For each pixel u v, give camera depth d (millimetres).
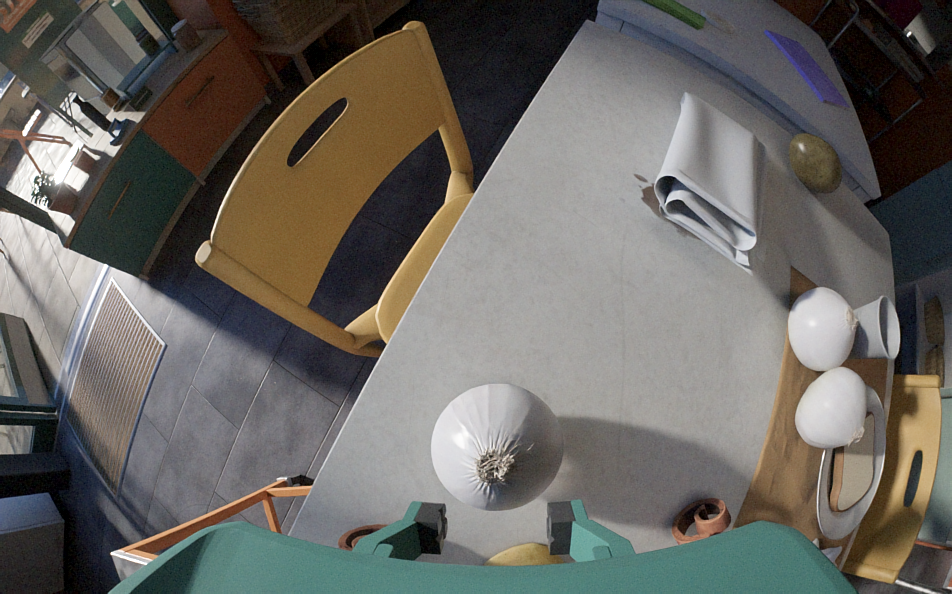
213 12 780
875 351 166
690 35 374
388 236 1099
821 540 176
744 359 244
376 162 447
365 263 1076
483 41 1374
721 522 171
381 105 388
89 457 867
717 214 220
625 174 294
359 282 1060
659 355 249
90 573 669
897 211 749
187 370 990
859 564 183
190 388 972
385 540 95
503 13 1454
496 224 282
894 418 263
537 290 266
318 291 1056
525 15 1448
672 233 277
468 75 1300
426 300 266
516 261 273
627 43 356
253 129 1273
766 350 244
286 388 974
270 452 918
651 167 296
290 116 292
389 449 237
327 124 1248
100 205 731
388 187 1149
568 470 229
